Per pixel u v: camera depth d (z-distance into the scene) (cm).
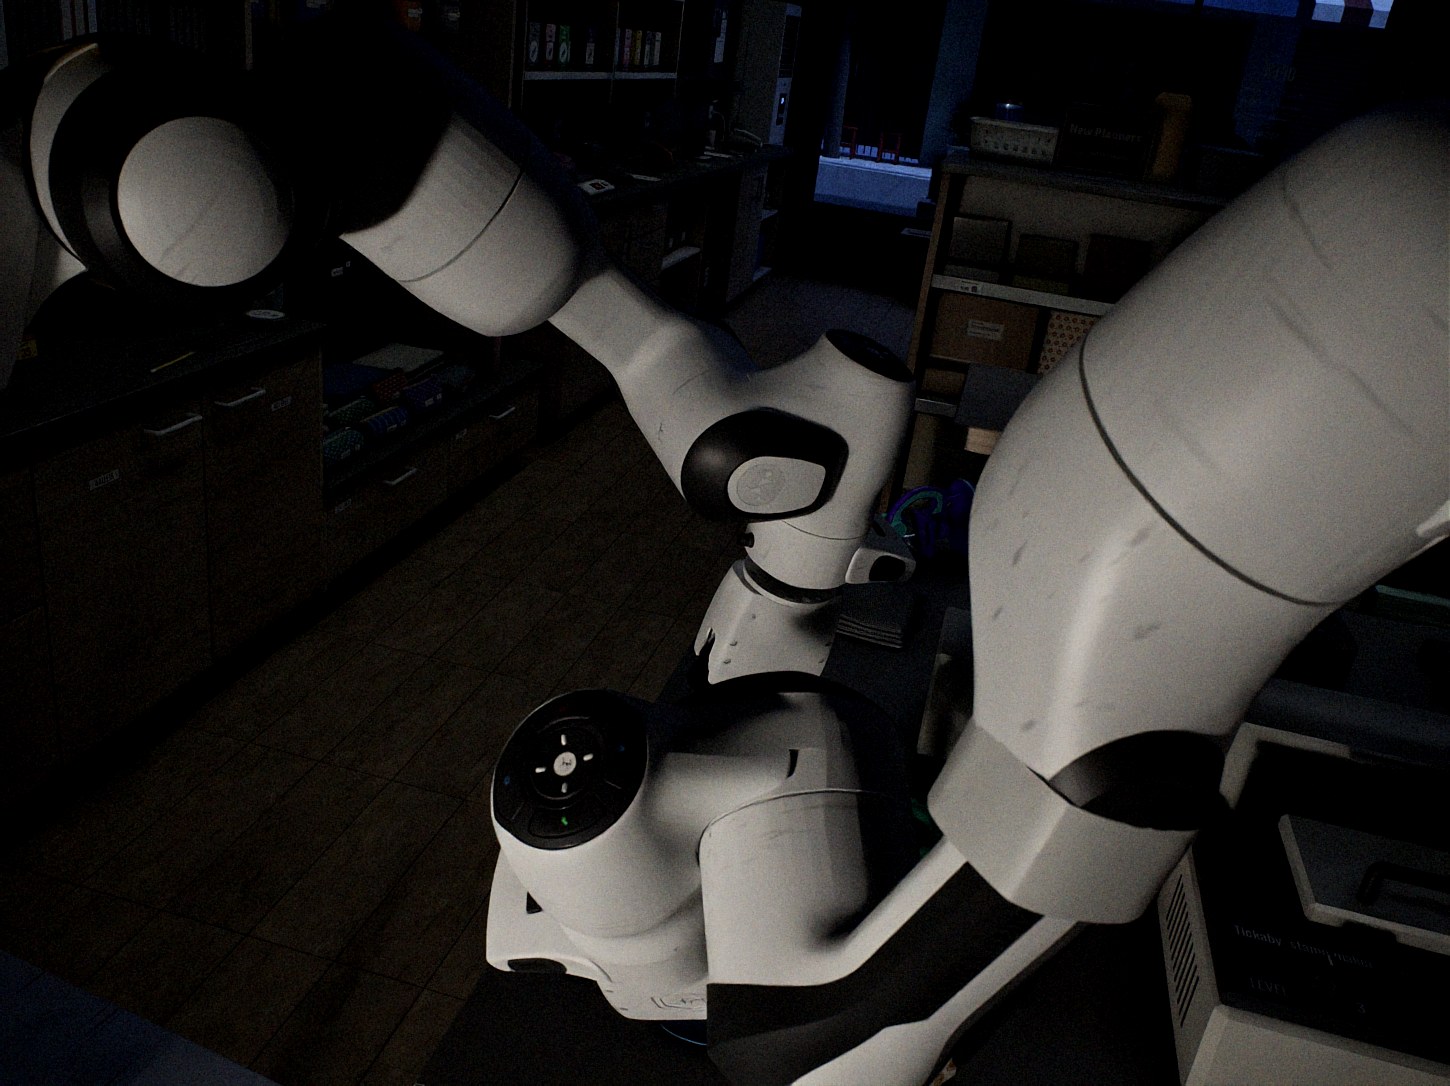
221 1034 190.0
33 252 53.5
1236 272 30.5
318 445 290.8
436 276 63.0
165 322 261.3
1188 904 91.6
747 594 90.9
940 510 165.4
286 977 202.4
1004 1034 87.7
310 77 56.1
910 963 40.6
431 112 58.3
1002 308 292.2
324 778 253.7
